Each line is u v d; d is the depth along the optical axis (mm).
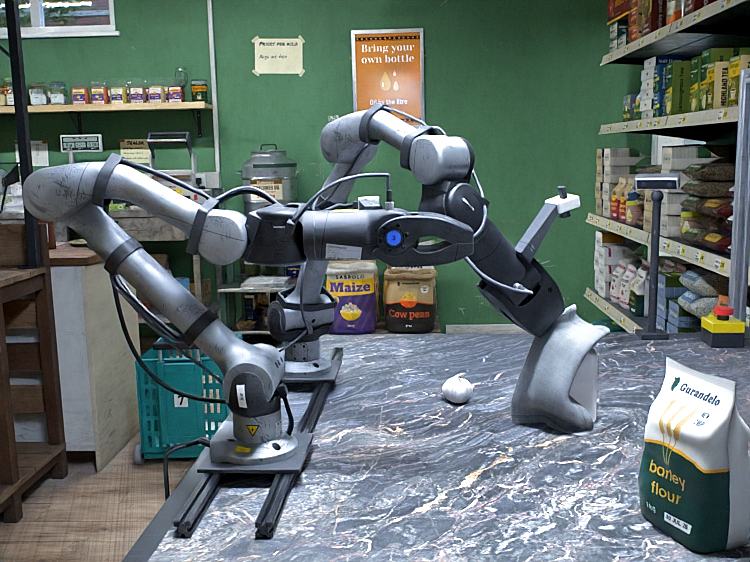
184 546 875
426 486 1020
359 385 1469
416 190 5064
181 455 3076
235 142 5063
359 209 1131
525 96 4940
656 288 1775
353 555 848
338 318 4644
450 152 1088
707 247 2507
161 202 1014
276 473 1019
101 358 3051
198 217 1000
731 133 3537
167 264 5049
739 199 1749
